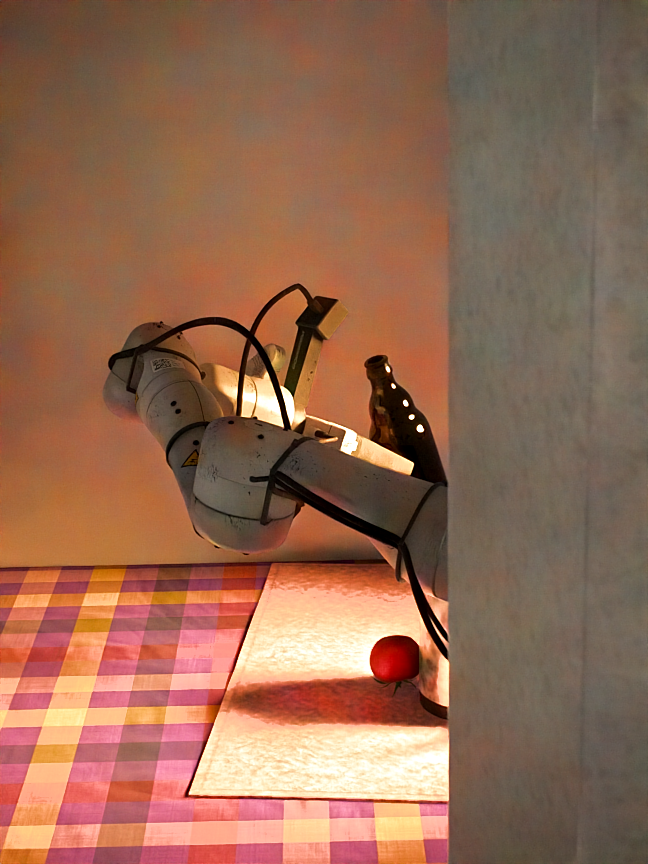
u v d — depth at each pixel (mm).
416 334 2458
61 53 2345
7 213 2403
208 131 2376
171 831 1792
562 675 483
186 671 2176
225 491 1504
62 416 2483
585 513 458
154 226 2411
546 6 451
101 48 2344
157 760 1945
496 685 534
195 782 1885
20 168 2386
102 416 2484
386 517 1457
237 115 2371
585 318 446
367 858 1733
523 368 489
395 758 1931
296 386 1927
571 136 444
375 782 1878
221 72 2355
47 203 2400
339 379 2474
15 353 2457
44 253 2419
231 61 2351
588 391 449
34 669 2191
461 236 526
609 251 435
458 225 528
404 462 2006
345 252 2424
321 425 1910
